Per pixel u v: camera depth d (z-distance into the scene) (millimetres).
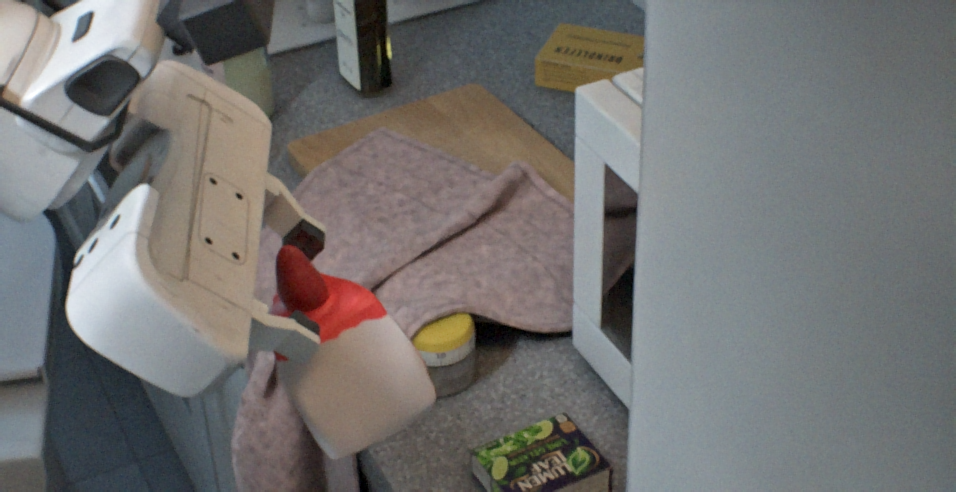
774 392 500
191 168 768
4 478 1998
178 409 2187
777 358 492
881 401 446
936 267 405
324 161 1556
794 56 436
